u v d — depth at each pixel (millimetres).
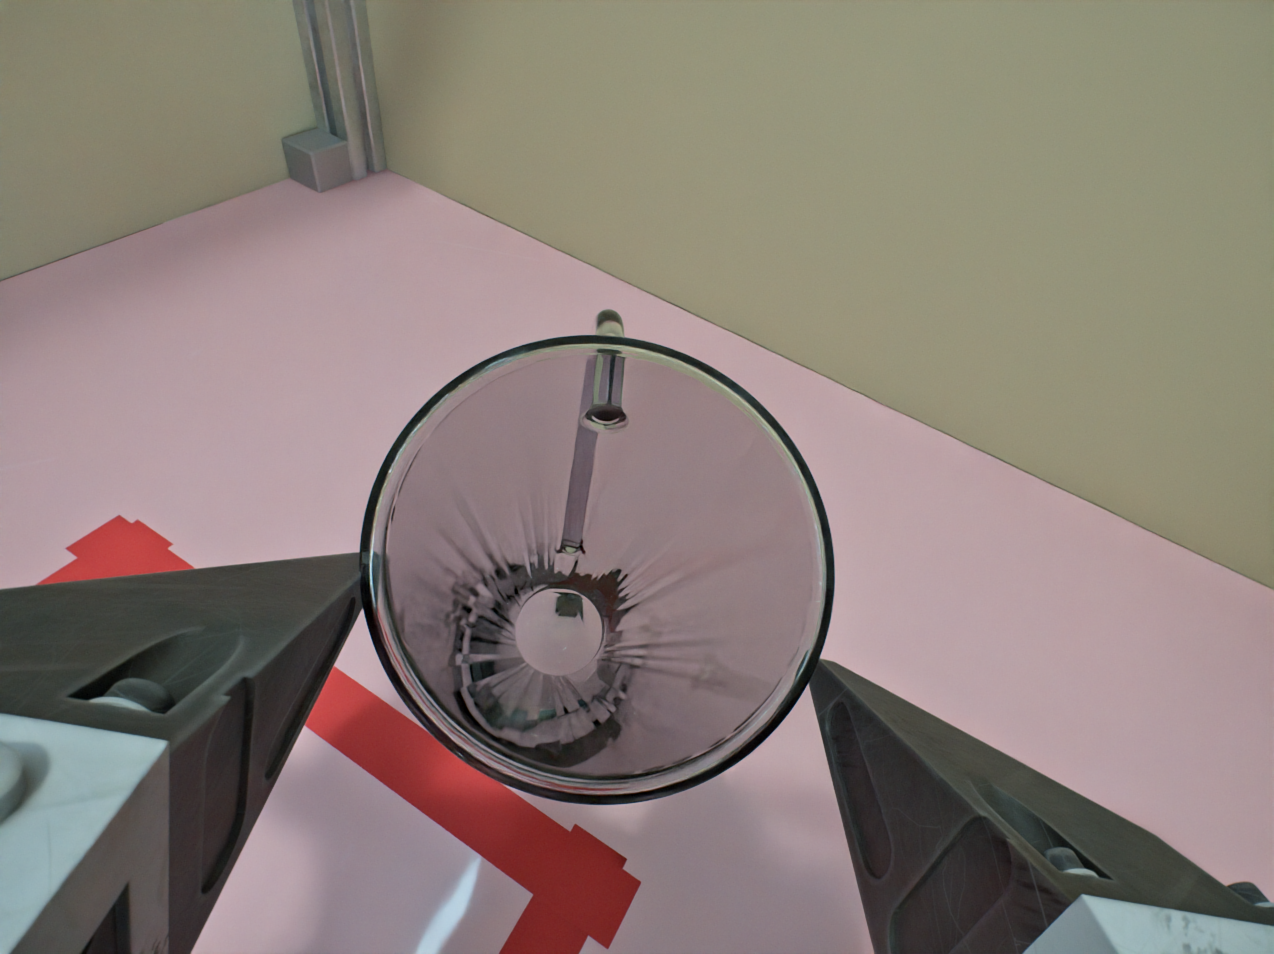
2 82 392
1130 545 465
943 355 474
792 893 281
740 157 458
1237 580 460
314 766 280
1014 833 78
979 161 391
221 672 64
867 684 122
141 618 70
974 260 425
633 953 257
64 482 348
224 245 506
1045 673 379
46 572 315
